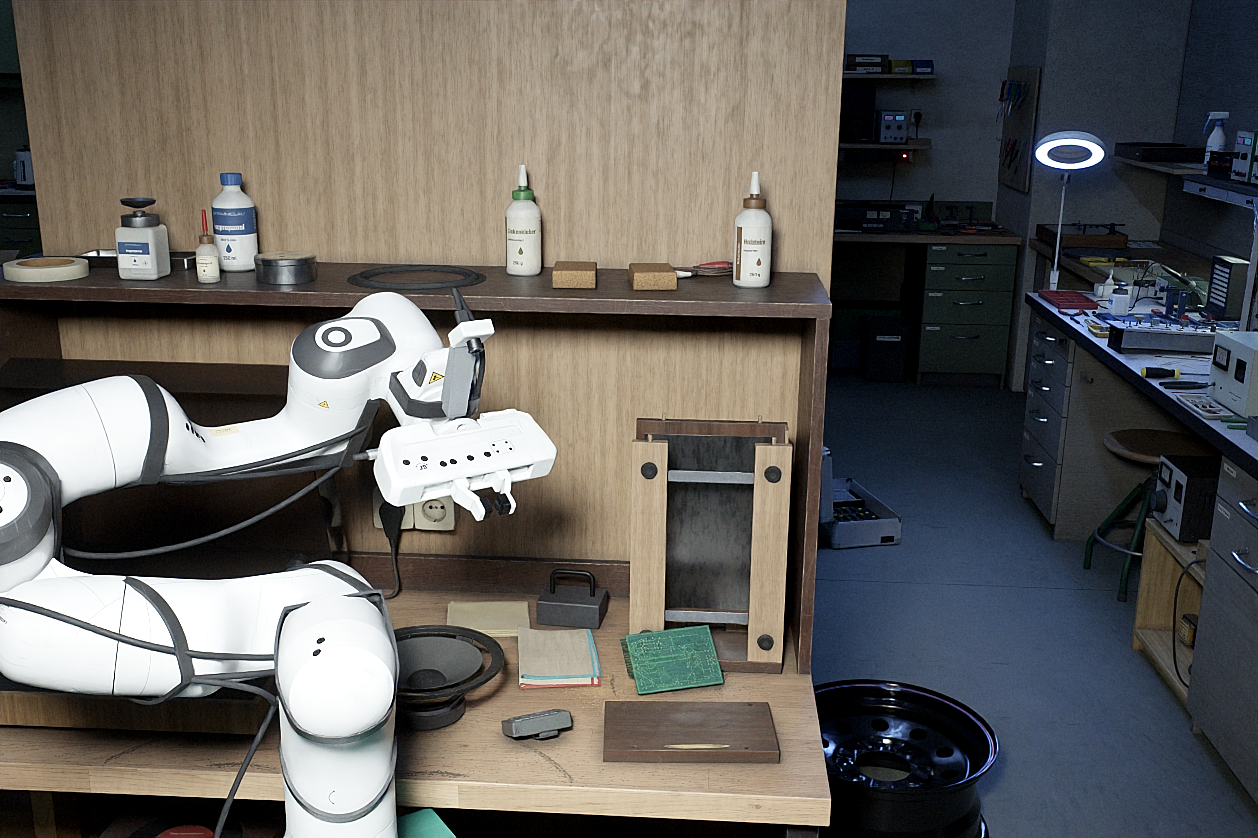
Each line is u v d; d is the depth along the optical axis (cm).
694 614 180.6
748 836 218.5
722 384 196.7
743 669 180.9
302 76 188.0
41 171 194.6
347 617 117.9
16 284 172.6
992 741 272.3
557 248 192.6
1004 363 655.7
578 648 186.0
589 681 176.9
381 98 188.2
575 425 200.2
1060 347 440.7
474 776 154.1
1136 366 361.5
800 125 185.2
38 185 195.3
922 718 290.9
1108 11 601.6
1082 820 282.8
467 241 193.2
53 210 196.2
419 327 143.2
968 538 450.5
